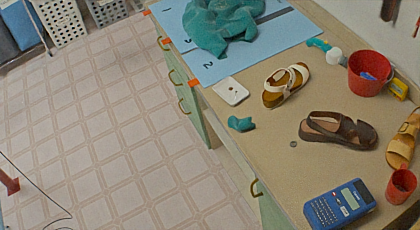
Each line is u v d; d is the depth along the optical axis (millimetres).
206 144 2076
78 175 2083
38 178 2053
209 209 1959
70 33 2871
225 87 1335
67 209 1924
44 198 1961
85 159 2162
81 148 2218
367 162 1124
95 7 2907
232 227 1890
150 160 2166
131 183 2058
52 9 2603
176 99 2491
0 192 1961
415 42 1164
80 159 2161
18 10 2422
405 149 1084
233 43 1494
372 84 1226
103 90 2559
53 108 2449
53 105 2469
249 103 1288
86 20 3168
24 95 2544
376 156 1137
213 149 2087
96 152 2200
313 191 1062
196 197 2007
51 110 2436
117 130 2317
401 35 1209
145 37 2951
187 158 2178
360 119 1236
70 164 2134
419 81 1231
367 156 1138
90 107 2452
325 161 1130
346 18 1443
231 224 1901
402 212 1008
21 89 2590
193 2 1573
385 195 1036
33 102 2492
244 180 1961
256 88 1335
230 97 1303
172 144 2245
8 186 1927
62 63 2777
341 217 947
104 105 2463
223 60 1429
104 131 2311
